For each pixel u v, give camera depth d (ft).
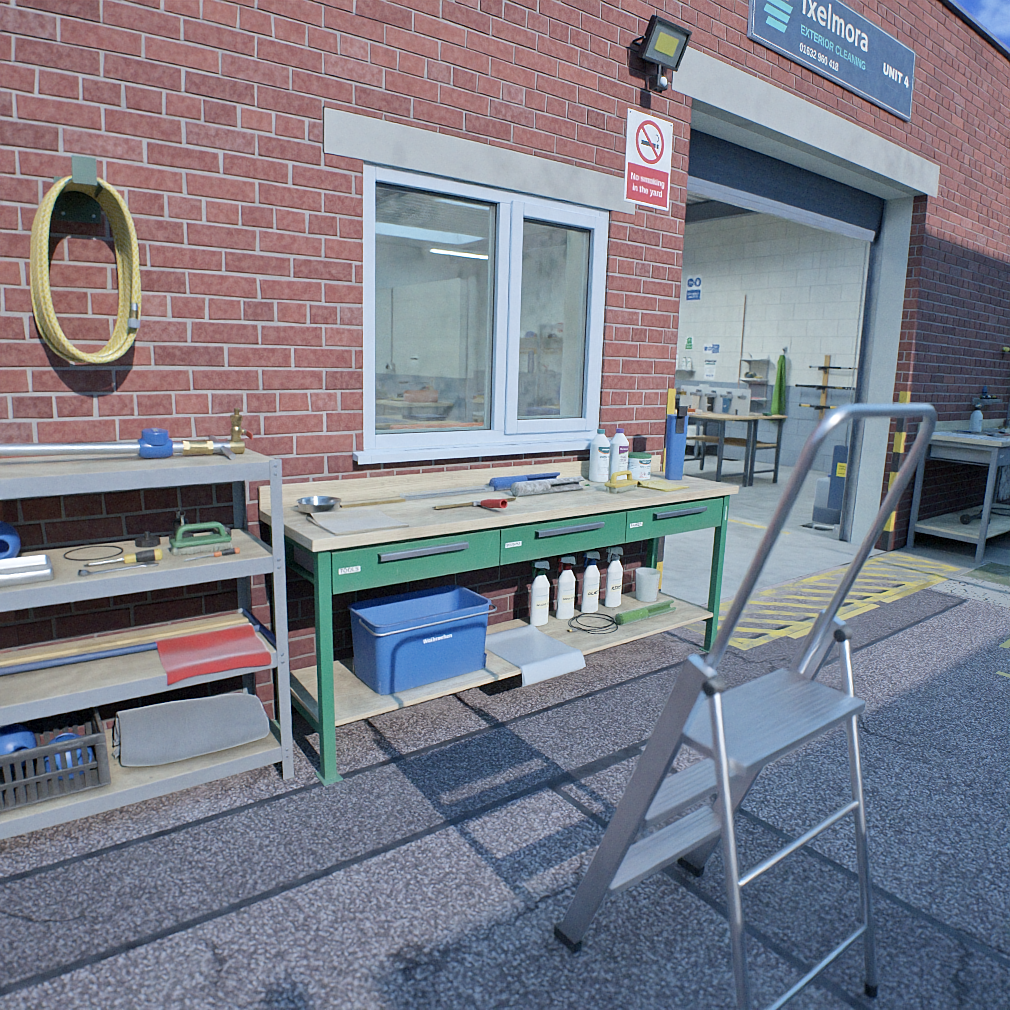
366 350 8.490
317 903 5.619
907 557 16.960
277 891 5.729
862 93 13.501
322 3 7.396
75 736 6.399
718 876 6.054
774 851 6.384
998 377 20.142
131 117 6.556
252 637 7.336
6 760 5.817
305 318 7.927
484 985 4.894
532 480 9.959
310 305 7.938
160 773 6.646
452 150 8.613
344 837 6.451
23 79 5.987
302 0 7.265
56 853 6.000
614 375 10.889
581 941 5.211
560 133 9.521
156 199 6.824
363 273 8.295
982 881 5.940
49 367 6.551
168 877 5.812
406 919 5.492
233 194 7.238
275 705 8.521
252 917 5.432
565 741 8.274
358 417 8.523
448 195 8.853
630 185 10.400
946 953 5.161
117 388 6.922
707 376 35.981
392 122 8.099
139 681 6.283
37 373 6.488
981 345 18.986
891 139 14.529
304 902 5.623
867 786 7.422
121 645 7.006
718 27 10.952
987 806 7.037
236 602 8.021
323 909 5.558
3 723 5.673
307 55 7.408
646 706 9.183
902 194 16.009
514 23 8.819
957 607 13.324
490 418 9.828
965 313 18.032
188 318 7.215
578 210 10.002
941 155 15.958
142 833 6.349
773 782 7.497
